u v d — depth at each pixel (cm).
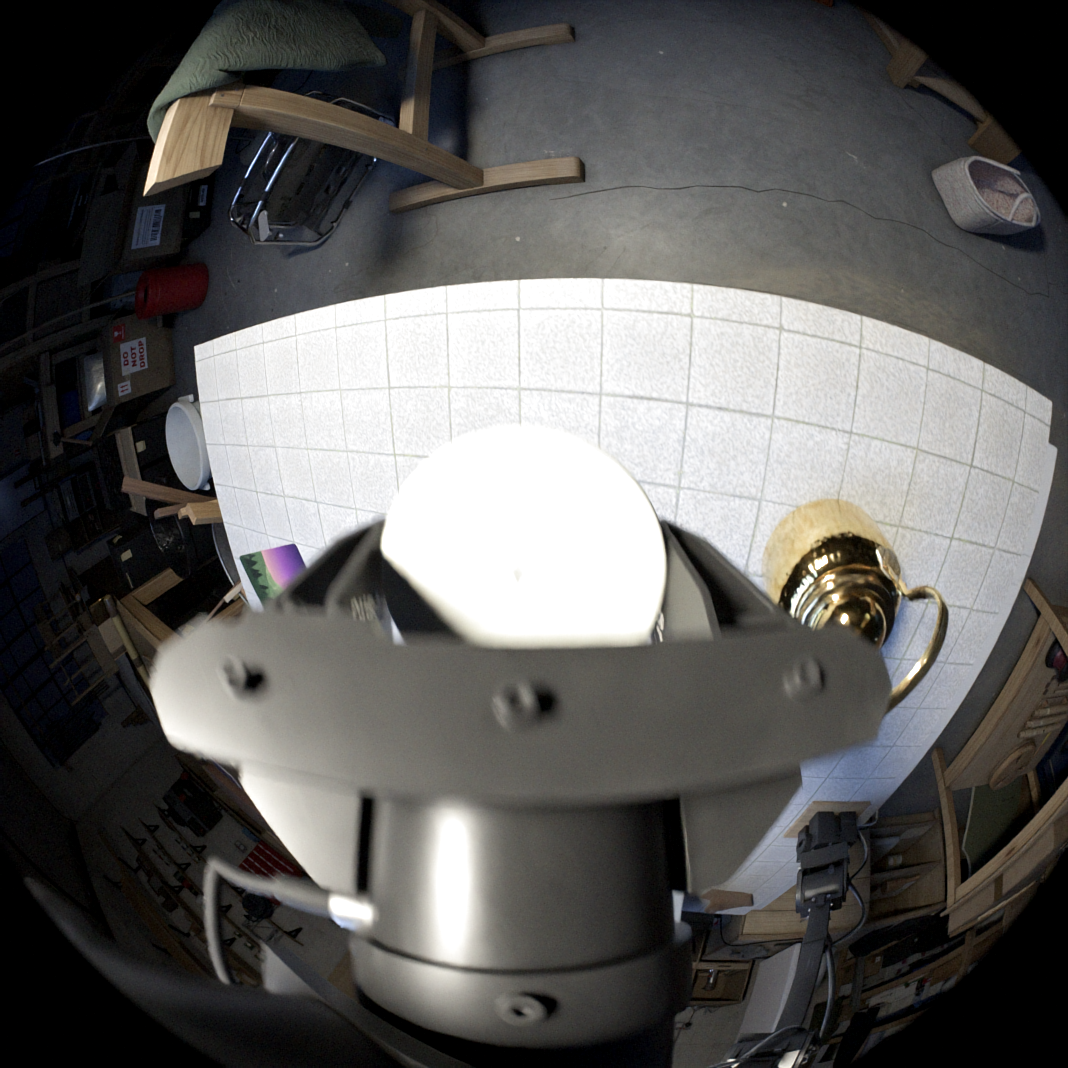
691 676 5.2
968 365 24.5
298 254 127.6
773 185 73.7
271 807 6.2
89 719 280.3
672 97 69.4
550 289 38.3
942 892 72.4
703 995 176.1
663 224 90.1
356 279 125.1
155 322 159.4
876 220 65.3
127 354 147.7
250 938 193.6
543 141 87.8
